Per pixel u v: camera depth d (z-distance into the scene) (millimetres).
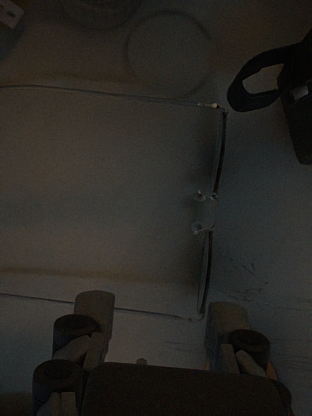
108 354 349
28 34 364
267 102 300
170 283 353
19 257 353
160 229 355
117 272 353
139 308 351
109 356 349
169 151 359
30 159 358
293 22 365
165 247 354
